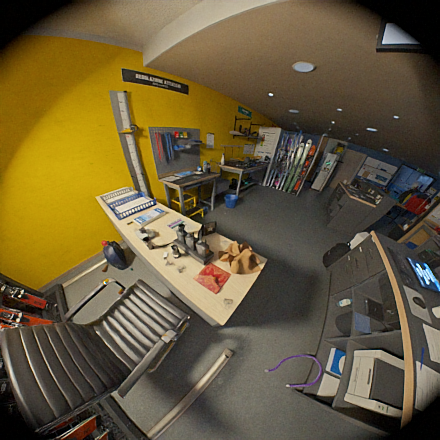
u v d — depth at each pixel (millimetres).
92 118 751
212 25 299
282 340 844
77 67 393
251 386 569
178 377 616
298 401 431
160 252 614
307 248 1775
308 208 2903
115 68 577
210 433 297
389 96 468
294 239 1936
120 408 361
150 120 1155
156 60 641
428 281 364
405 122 679
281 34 309
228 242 693
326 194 4027
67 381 176
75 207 1040
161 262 566
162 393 506
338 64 416
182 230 564
